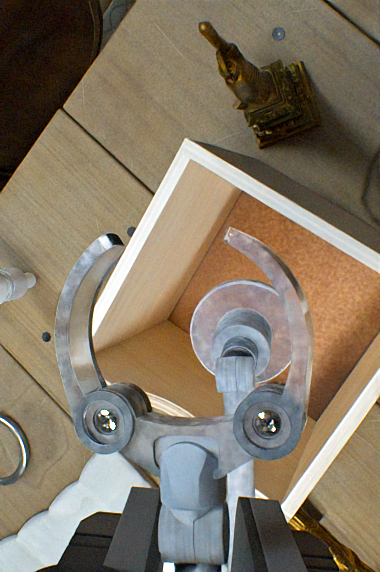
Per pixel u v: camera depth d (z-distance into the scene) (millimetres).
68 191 426
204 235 353
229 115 384
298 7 363
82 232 427
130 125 406
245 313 164
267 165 373
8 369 460
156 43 393
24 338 452
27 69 552
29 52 538
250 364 140
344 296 357
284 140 373
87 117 415
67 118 420
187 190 282
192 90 389
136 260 277
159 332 369
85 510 438
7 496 474
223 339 157
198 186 292
